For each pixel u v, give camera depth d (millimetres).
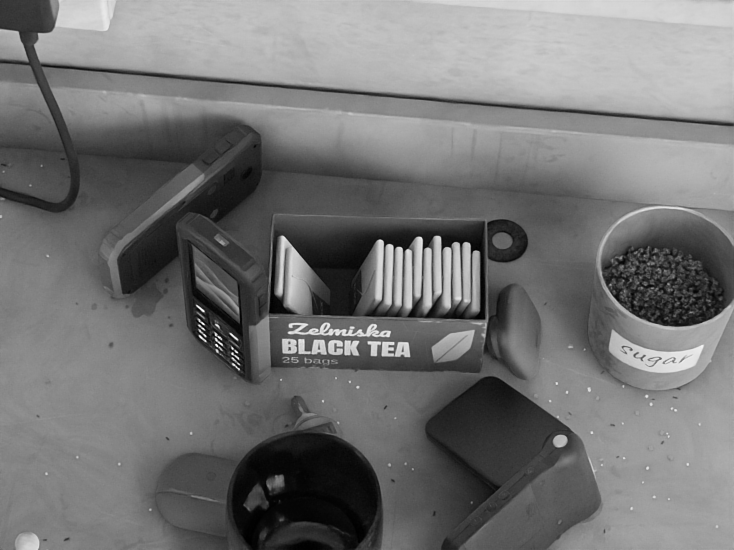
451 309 1181
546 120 1229
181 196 1204
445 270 1183
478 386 1197
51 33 1221
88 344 1218
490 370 1215
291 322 1166
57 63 1245
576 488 1129
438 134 1238
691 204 1278
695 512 1168
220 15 1191
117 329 1224
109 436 1185
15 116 1263
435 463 1181
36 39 1128
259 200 1277
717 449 1190
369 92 1241
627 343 1168
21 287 1239
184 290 1174
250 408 1197
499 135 1233
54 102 1172
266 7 1180
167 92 1233
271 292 1195
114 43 1223
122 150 1284
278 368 1212
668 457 1185
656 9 824
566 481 1122
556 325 1233
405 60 1211
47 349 1216
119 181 1282
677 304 1189
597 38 1177
